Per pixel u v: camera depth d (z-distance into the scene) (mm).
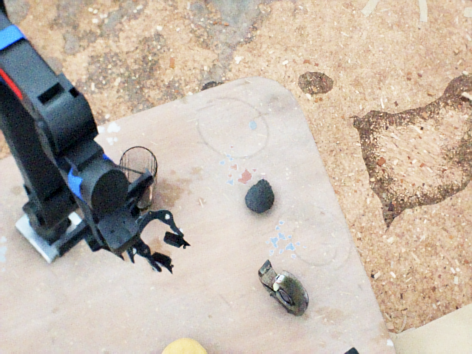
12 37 1771
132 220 1759
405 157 3154
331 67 3241
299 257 2177
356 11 3321
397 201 3111
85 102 1709
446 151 3184
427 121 3212
